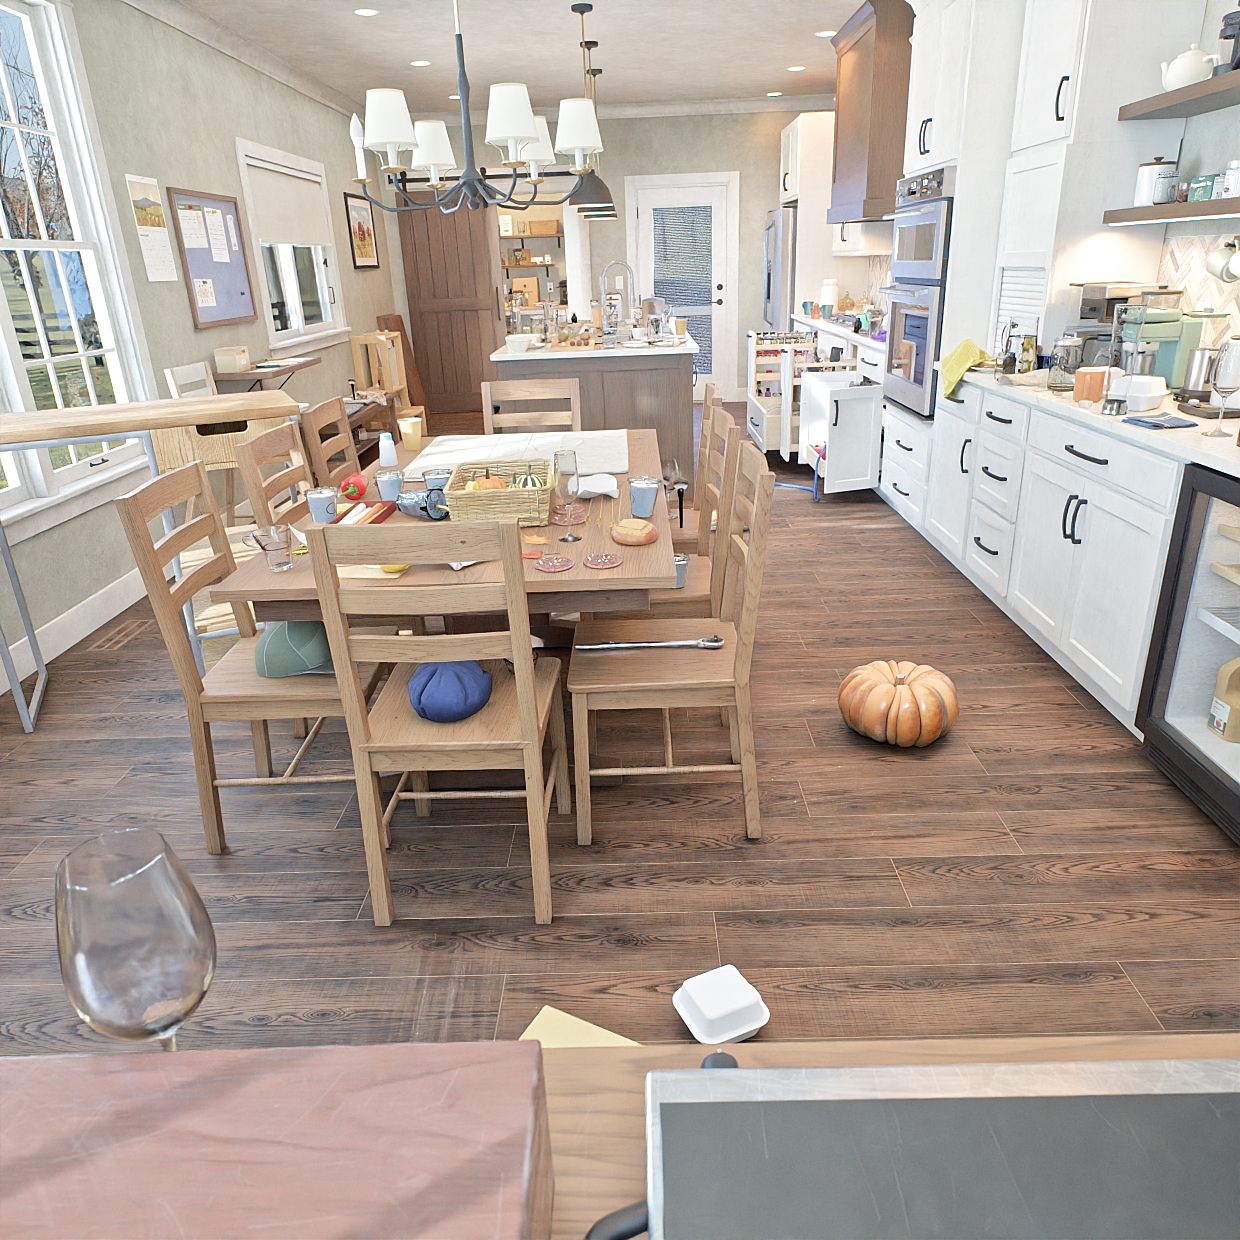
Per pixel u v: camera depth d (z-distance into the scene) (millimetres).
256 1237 412
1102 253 3406
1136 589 2533
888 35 5219
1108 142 3268
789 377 5698
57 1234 416
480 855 2294
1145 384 2661
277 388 5993
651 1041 1728
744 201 8628
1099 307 3202
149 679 3386
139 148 4391
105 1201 430
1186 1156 510
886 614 3709
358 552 1717
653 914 2062
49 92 3865
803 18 5539
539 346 5492
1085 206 3347
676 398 5373
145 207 4419
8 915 2146
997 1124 533
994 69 3674
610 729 2886
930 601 3826
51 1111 478
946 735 2769
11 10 3655
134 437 2874
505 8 5061
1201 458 2176
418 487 2818
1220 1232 470
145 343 4356
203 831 2441
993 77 3685
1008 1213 484
